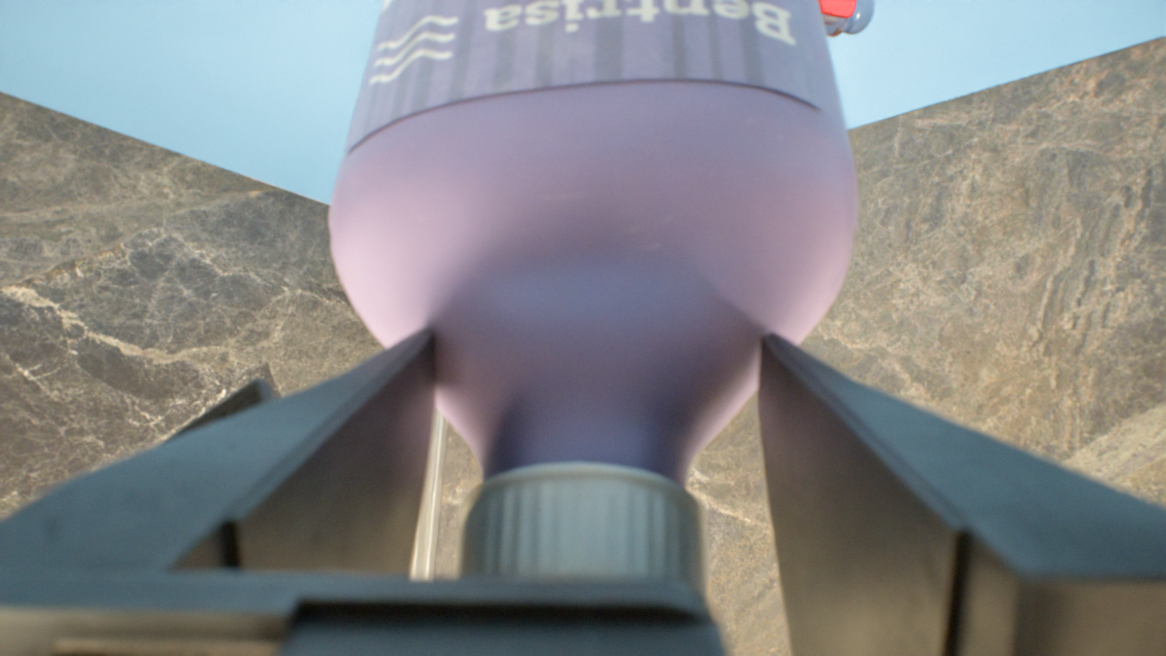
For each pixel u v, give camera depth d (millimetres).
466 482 1001
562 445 123
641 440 125
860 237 710
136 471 80
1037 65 625
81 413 784
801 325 150
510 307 131
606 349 126
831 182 142
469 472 1001
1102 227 586
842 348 702
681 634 57
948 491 77
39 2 623
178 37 657
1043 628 63
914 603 79
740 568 728
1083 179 600
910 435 91
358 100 171
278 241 941
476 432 136
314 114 769
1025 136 633
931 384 646
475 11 162
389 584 60
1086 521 71
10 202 760
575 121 140
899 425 94
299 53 669
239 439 88
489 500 121
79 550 65
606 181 135
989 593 67
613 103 141
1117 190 584
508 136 141
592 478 117
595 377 126
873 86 666
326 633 57
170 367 845
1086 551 66
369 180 148
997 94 654
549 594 59
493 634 57
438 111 148
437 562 1010
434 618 59
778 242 137
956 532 71
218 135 825
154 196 850
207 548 68
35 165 777
